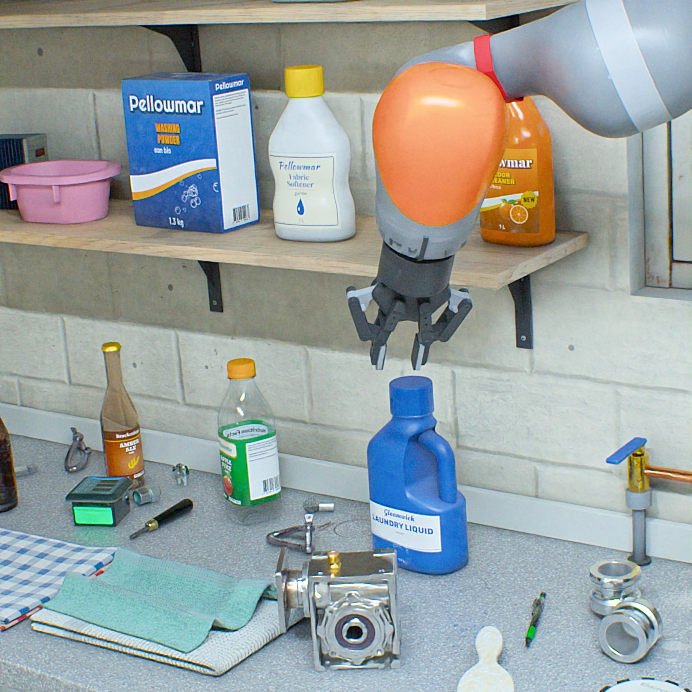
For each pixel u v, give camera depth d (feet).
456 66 4.853
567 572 6.725
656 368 6.623
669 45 4.569
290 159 6.699
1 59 8.334
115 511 7.543
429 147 4.786
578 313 6.767
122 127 7.970
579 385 6.859
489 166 4.880
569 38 4.677
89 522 7.568
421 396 6.662
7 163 7.945
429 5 5.870
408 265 5.213
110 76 7.925
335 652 6.007
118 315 8.337
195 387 8.158
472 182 4.898
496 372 7.085
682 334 6.513
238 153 7.078
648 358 6.633
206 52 7.536
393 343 7.367
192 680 6.010
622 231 6.545
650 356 6.625
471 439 7.260
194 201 7.108
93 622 6.366
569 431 6.950
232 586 6.439
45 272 8.568
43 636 6.453
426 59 5.075
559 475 7.040
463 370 7.184
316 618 6.004
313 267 6.506
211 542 7.301
